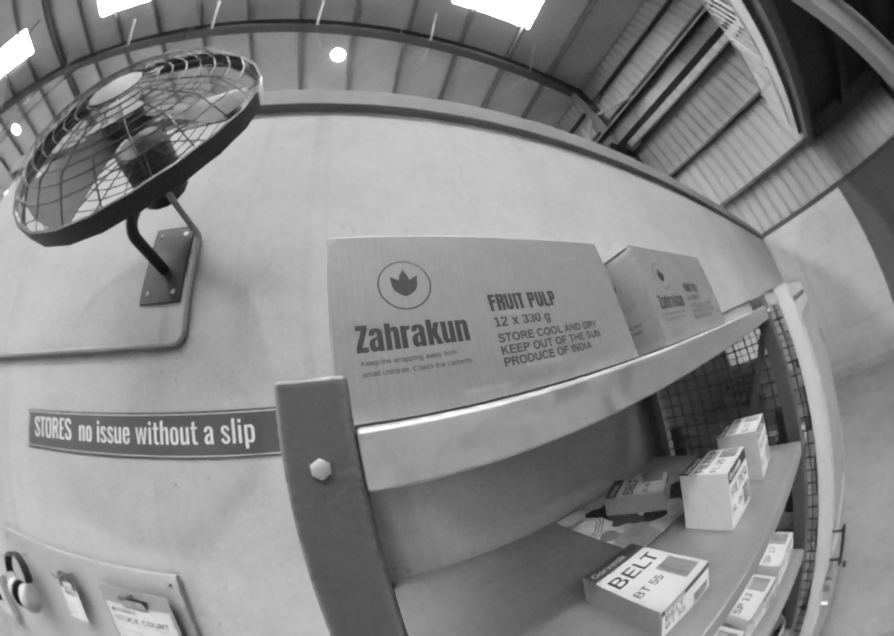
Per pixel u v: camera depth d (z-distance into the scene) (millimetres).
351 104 995
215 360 545
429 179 971
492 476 637
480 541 560
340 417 134
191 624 246
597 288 388
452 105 1193
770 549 277
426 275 307
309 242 738
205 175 710
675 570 215
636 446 794
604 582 259
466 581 415
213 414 496
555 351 320
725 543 237
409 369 263
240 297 620
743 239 2592
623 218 1322
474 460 147
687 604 165
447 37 5944
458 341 289
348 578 100
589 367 329
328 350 646
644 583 221
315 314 669
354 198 842
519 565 435
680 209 1796
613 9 4644
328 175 850
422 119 1131
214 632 267
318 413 131
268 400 557
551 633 225
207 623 273
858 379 1605
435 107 1140
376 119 1044
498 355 296
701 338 269
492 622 279
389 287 289
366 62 6415
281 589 385
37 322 332
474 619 294
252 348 587
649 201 1576
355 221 809
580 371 322
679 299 462
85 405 358
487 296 320
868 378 1383
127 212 277
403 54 6218
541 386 298
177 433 446
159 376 477
